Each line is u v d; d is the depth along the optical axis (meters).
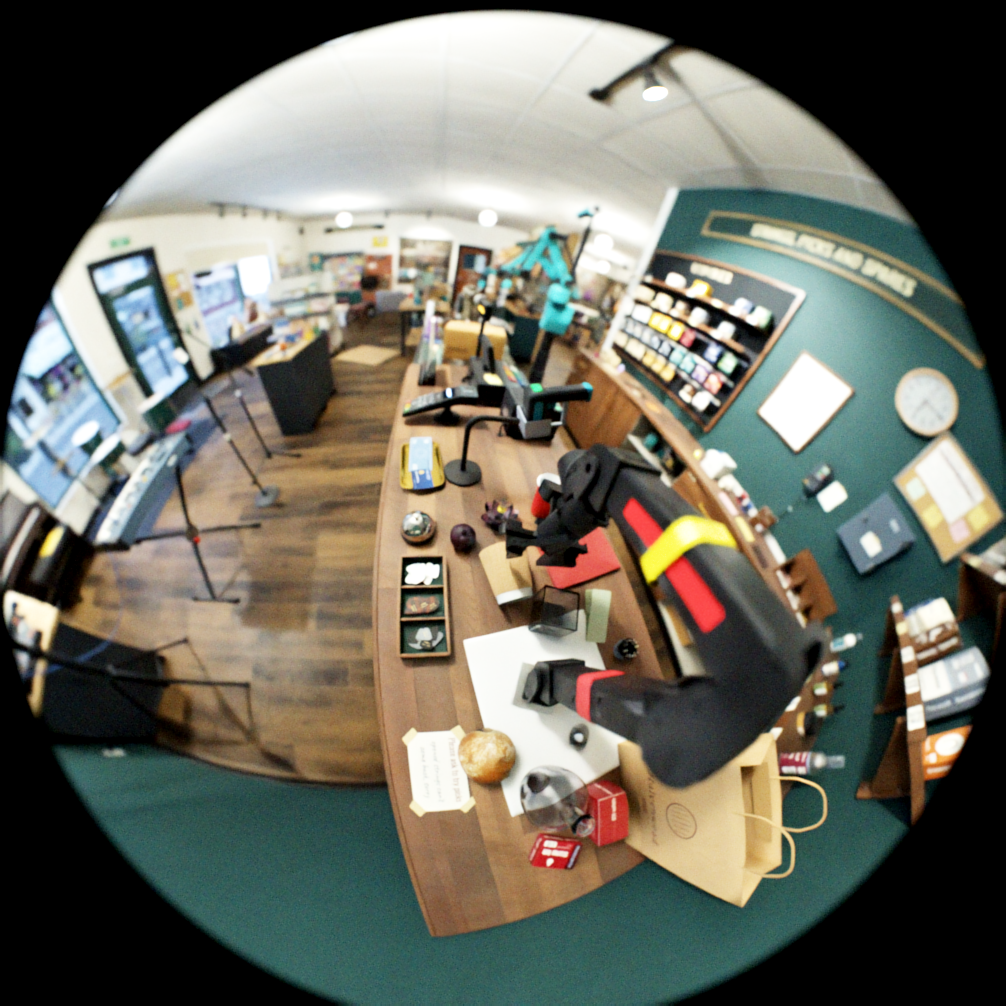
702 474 1.212
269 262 2.542
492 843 0.226
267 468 1.591
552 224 2.547
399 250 4.535
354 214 3.038
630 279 5.418
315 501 1.546
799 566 0.834
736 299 0.878
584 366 2.130
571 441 2.658
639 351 1.753
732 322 0.976
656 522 0.164
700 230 0.842
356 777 0.729
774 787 0.119
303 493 1.556
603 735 0.375
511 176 1.437
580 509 0.299
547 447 0.858
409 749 0.307
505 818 0.260
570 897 0.152
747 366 0.989
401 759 0.294
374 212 3.117
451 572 0.521
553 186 1.524
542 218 2.979
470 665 0.420
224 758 0.495
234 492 1.380
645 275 1.411
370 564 1.405
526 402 0.531
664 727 0.102
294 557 1.283
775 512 0.993
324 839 0.289
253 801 0.332
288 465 1.662
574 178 1.212
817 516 0.739
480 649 0.442
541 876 0.186
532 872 0.191
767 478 1.028
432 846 0.205
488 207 2.829
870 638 0.323
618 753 0.353
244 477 1.480
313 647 1.041
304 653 1.006
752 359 0.941
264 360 1.226
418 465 0.668
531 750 0.345
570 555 0.413
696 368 1.280
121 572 0.619
